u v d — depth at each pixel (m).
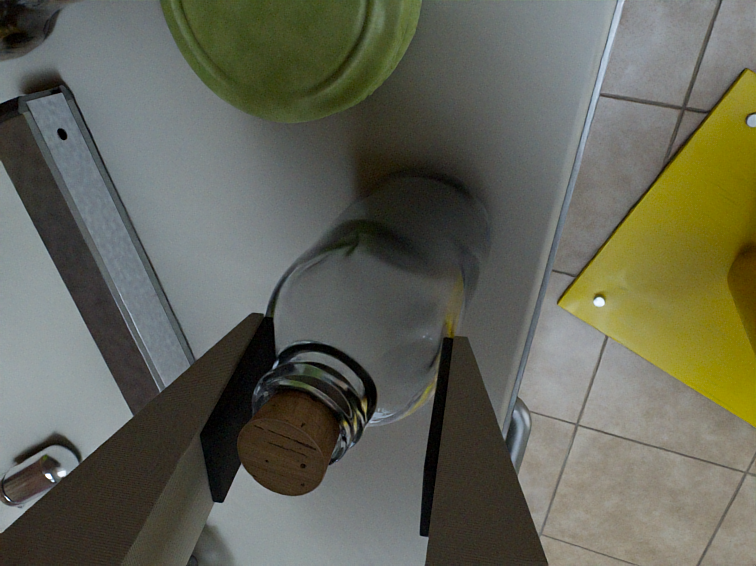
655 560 1.307
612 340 1.134
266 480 0.105
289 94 0.156
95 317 0.214
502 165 0.174
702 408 1.136
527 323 0.192
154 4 0.185
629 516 1.280
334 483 0.244
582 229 1.067
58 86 0.202
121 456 0.096
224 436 0.107
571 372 1.185
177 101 0.196
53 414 0.279
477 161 0.175
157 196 0.213
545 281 0.186
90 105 0.206
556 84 0.161
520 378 0.202
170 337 0.228
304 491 0.104
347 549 0.258
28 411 0.283
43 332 0.258
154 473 0.093
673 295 1.054
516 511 0.088
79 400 0.269
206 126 0.196
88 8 0.192
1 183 0.232
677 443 1.180
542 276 0.185
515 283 0.187
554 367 1.192
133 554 0.084
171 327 0.230
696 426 1.154
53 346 0.260
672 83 0.937
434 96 0.171
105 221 0.210
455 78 0.168
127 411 0.263
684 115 0.949
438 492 0.090
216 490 0.108
